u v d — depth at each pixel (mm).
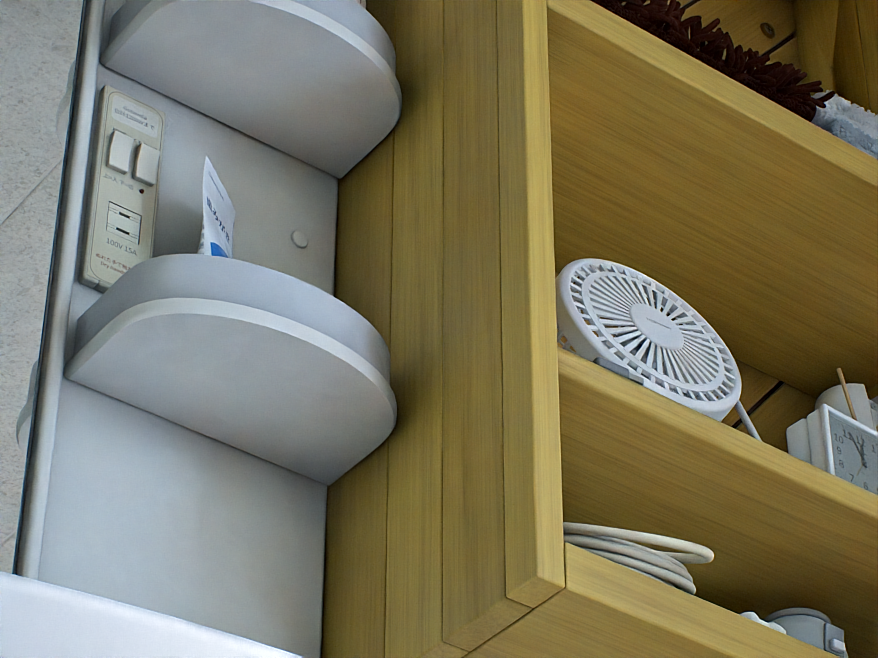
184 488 1493
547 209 1508
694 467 1529
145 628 670
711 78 1693
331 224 1692
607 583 1372
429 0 1714
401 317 1576
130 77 1638
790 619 1578
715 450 1515
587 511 1567
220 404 1497
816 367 1922
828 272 1831
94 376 1475
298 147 1692
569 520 1575
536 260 1476
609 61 1658
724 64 1722
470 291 1516
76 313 1510
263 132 1680
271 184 1675
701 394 1569
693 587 1428
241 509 1513
